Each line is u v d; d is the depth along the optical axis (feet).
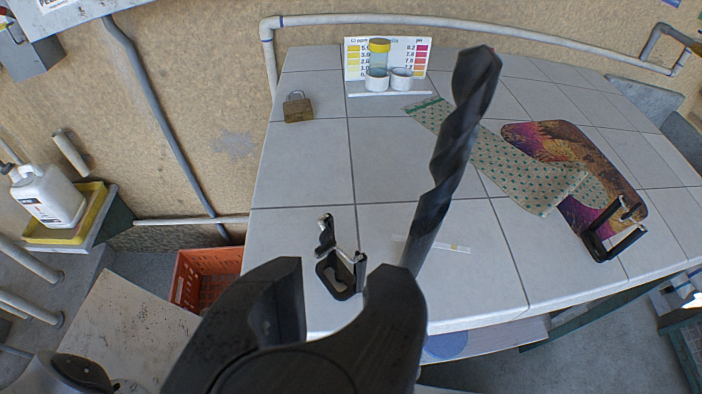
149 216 3.217
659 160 1.205
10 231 3.294
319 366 0.247
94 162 2.423
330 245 0.631
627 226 0.899
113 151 2.355
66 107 1.870
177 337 0.872
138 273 3.718
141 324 0.885
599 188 1.017
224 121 2.282
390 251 0.864
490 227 0.918
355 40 1.282
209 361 0.239
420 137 1.202
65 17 0.955
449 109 1.335
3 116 1.743
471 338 2.650
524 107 1.411
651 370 2.654
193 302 3.349
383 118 1.282
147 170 2.613
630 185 1.047
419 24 1.703
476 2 1.624
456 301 0.761
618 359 2.853
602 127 1.359
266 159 1.108
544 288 0.772
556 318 2.961
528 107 1.415
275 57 1.896
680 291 2.953
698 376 2.124
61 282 3.132
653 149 1.270
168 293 3.566
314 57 1.700
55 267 3.292
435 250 0.865
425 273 0.818
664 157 1.229
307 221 0.929
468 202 0.984
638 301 3.362
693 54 1.685
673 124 2.148
